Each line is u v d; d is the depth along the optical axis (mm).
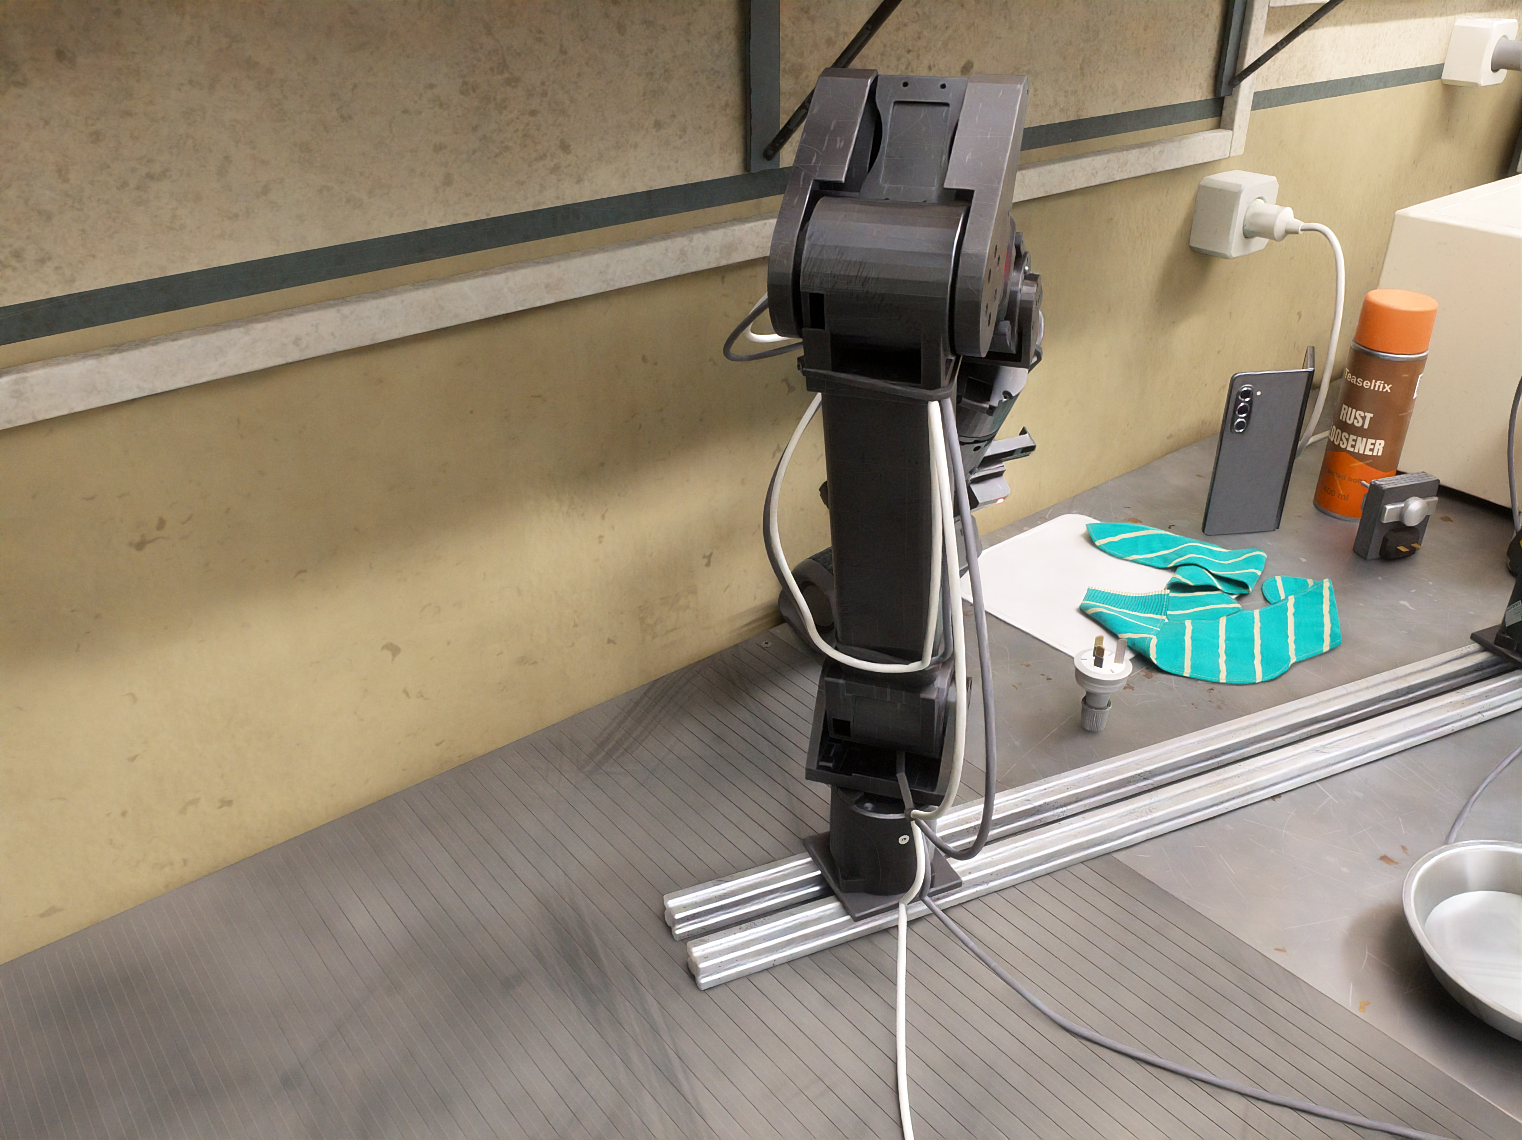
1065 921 693
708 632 949
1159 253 1139
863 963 669
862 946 679
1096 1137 572
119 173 567
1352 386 1084
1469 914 676
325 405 678
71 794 671
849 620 599
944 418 471
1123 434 1221
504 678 837
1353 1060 606
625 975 663
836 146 479
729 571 937
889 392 478
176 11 556
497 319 726
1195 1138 570
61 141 547
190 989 654
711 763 824
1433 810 773
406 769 814
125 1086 599
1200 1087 594
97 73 545
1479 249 1072
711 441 873
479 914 702
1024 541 1097
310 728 754
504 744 860
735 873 701
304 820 777
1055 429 1142
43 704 642
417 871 734
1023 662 929
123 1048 619
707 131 768
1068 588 1023
